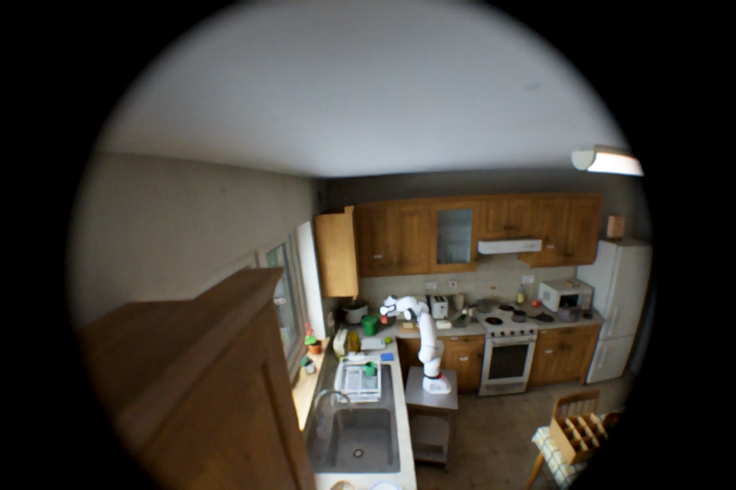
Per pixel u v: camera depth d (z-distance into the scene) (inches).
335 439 64.20
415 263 106.17
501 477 76.13
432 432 86.96
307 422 62.44
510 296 121.08
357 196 111.28
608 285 95.27
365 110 16.65
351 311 111.03
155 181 21.62
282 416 17.08
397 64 10.21
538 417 96.71
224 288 13.29
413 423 96.04
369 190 110.30
